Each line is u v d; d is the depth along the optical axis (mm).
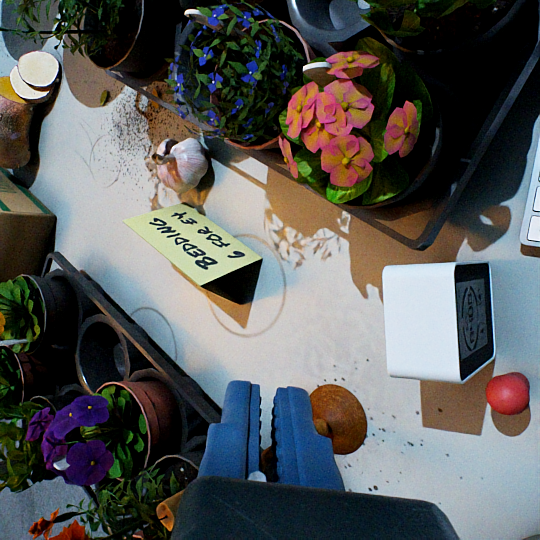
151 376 483
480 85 340
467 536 349
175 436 458
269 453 331
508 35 287
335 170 262
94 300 538
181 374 523
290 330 438
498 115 293
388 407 384
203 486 54
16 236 635
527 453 326
